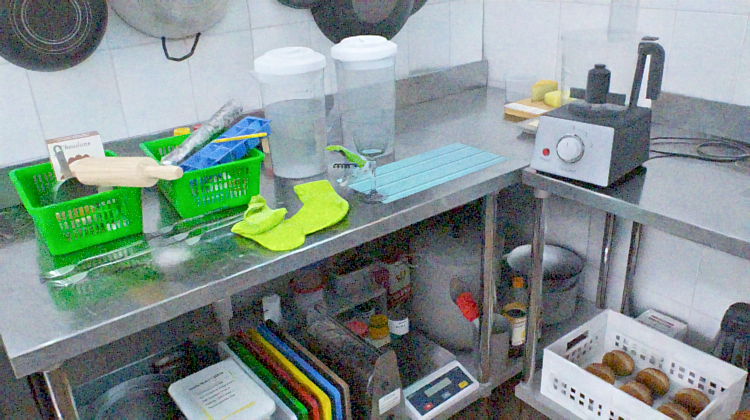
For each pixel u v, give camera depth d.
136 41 1.632
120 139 1.654
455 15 2.297
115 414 1.709
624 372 1.895
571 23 2.097
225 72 1.811
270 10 1.839
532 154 1.577
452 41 2.327
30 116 1.532
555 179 1.543
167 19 1.548
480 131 1.920
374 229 1.368
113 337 1.064
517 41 2.293
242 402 1.419
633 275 2.098
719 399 1.593
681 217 1.320
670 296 2.098
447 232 2.091
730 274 1.914
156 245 1.301
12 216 1.471
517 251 2.308
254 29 1.827
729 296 1.937
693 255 1.991
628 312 2.158
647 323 2.041
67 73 1.554
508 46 2.332
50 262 1.252
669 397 1.831
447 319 2.029
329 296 2.088
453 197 1.498
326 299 2.072
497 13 2.329
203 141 1.565
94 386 1.854
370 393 1.628
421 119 2.064
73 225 1.276
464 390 1.852
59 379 1.066
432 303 2.031
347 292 2.059
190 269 1.202
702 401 1.741
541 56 2.229
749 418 1.672
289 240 1.277
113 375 1.881
